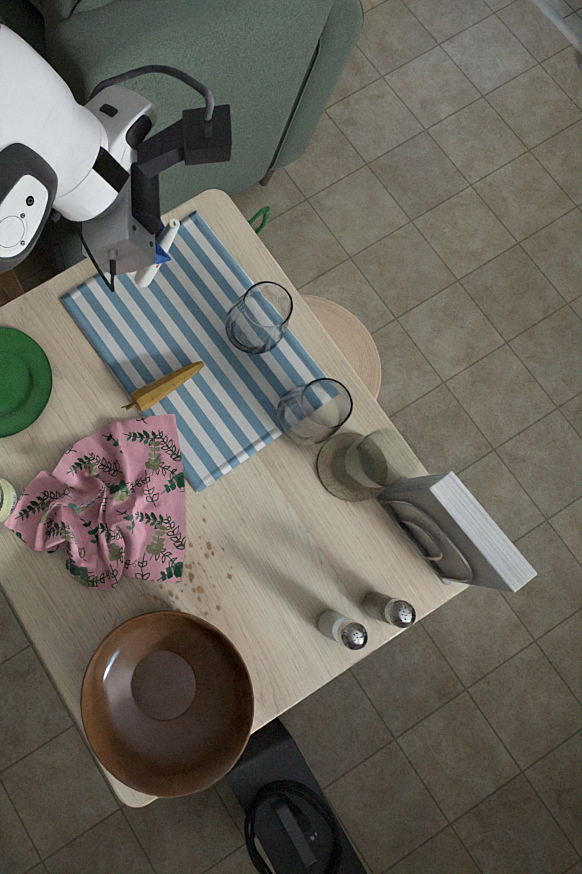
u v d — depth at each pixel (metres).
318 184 1.674
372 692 1.401
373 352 1.095
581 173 1.670
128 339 0.811
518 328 1.580
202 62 0.944
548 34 1.765
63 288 0.829
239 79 1.044
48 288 0.830
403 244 1.634
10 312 0.823
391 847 1.334
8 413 0.788
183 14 0.872
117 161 0.497
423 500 0.668
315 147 1.698
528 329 1.579
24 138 0.428
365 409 0.788
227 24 0.900
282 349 0.805
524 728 1.381
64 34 0.877
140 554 0.752
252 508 0.764
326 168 1.684
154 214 0.558
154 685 0.715
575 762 1.365
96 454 0.779
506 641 1.420
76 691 0.722
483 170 1.676
